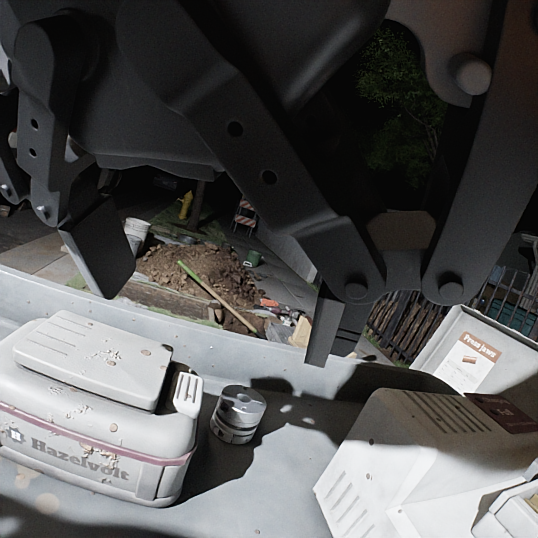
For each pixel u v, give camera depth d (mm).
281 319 3048
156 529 114
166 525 118
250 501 151
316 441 225
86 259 98
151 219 6108
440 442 110
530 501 102
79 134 59
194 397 144
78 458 112
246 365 264
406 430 121
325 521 149
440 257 52
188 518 127
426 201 66
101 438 111
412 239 61
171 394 140
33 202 82
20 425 104
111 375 124
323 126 65
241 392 209
